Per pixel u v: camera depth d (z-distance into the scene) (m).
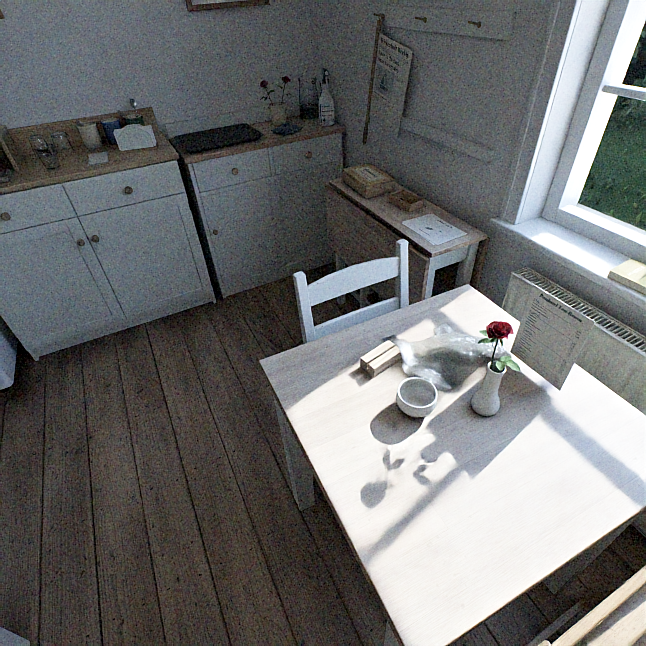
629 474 0.793
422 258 1.474
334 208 1.993
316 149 2.269
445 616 0.634
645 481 0.781
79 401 1.970
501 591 0.655
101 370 2.120
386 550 0.709
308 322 1.179
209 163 2.049
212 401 1.932
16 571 1.407
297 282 1.102
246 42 2.182
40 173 1.798
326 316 2.369
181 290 2.344
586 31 1.114
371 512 0.760
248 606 1.297
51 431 1.844
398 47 1.660
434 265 1.530
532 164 1.317
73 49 1.884
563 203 1.422
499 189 1.487
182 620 1.277
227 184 2.151
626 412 0.900
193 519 1.515
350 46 2.009
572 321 0.845
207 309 2.472
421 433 0.884
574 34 1.101
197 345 2.232
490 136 1.445
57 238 1.897
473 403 0.913
